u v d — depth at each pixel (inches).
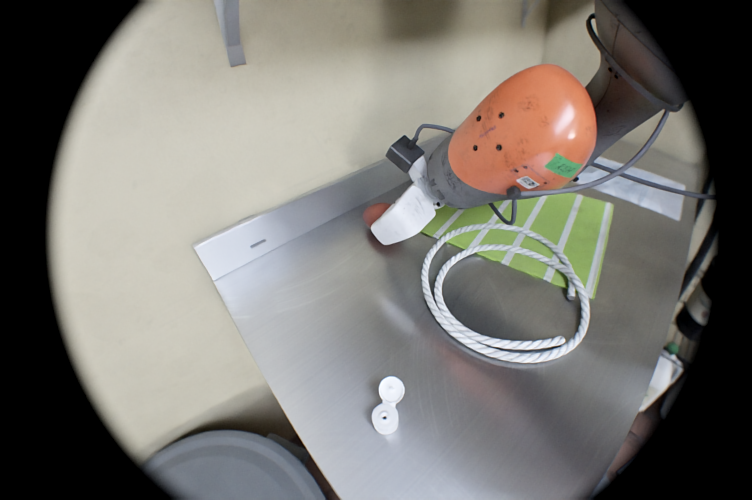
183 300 19.70
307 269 20.27
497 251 19.98
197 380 23.21
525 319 15.69
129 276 16.56
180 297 19.46
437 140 29.65
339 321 16.64
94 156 12.95
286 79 18.15
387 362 14.46
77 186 12.84
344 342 15.54
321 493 19.05
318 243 22.48
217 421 26.72
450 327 15.24
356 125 23.27
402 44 22.69
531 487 9.61
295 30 17.09
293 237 23.01
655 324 14.27
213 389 24.79
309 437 11.88
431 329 15.76
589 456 10.06
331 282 19.11
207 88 15.41
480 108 11.92
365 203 26.60
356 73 21.24
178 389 22.23
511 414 11.94
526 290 17.27
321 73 19.50
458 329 15.24
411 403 12.78
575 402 11.92
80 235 13.79
